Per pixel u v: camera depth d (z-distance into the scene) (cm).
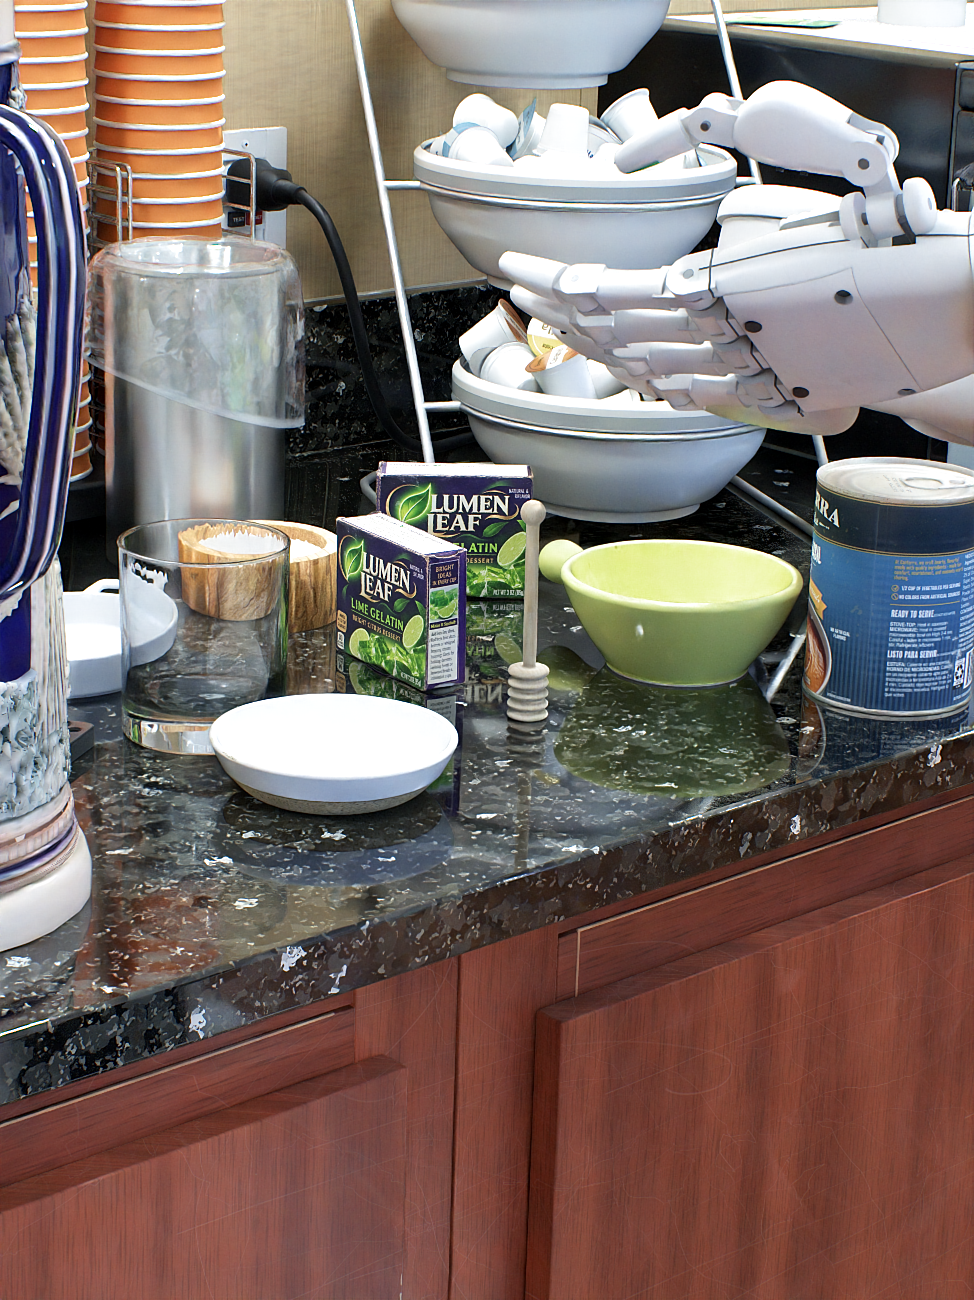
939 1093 145.3
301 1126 114.3
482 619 153.2
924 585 137.6
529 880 118.7
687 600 150.1
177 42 163.3
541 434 159.7
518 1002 124.2
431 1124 122.4
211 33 164.8
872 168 86.3
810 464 190.1
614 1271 130.7
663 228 167.5
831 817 131.8
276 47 181.3
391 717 131.1
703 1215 134.2
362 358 179.5
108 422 159.2
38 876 110.2
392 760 129.4
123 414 157.5
